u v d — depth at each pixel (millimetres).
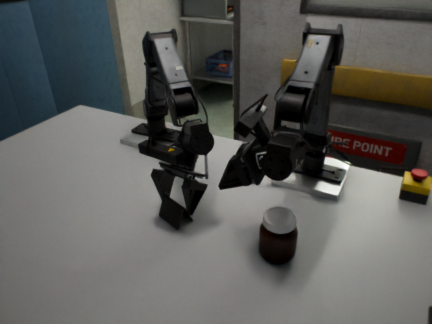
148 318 704
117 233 913
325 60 757
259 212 976
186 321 698
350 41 1791
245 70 2130
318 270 801
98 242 886
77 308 726
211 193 1053
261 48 2022
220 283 775
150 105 1220
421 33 1637
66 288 768
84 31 2261
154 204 1012
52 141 1345
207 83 4350
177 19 3544
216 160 1212
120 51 2610
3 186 1098
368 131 1897
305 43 792
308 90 749
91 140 1348
